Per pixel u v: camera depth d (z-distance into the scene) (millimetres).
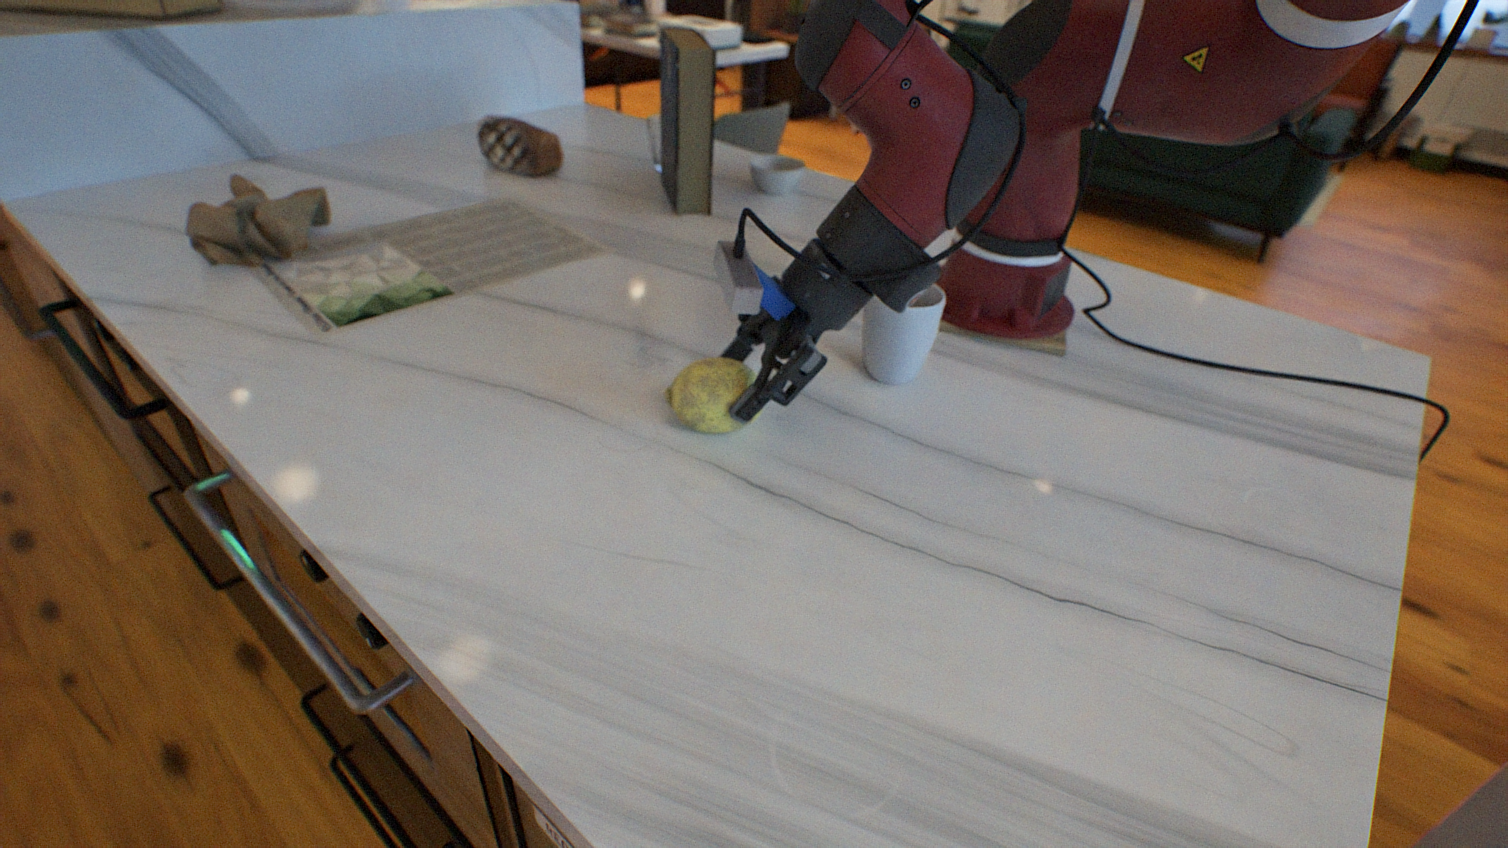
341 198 1201
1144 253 3602
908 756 465
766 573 585
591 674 500
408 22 1450
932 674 516
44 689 1388
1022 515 659
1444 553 1936
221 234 957
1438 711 1531
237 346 813
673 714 479
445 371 796
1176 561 622
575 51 1761
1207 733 490
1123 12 675
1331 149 3208
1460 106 5187
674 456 699
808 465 700
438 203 1207
